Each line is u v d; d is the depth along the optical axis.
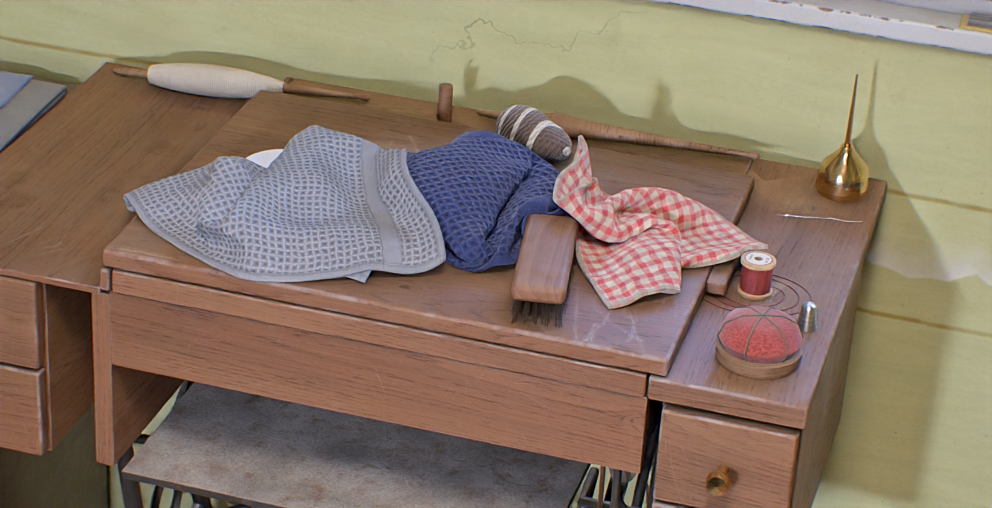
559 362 1.996
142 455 2.238
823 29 2.317
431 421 2.067
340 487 2.208
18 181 2.276
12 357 2.162
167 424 2.288
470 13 2.421
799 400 1.956
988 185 2.340
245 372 2.102
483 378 2.031
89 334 2.255
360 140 2.223
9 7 2.580
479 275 2.078
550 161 2.262
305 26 2.484
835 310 2.095
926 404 2.469
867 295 2.433
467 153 2.167
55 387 2.200
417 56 2.461
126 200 2.180
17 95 2.511
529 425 2.039
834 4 2.302
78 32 2.568
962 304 2.406
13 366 2.172
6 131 2.433
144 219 2.128
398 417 2.075
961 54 2.287
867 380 2.477
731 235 2.161
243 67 2.528
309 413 2.319
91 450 2.752
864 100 2.338
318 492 2.199
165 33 2.537
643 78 2.397
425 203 2.088
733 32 2.346
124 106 2.439
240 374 2.104
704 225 2.172
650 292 2.040
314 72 2.505
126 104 2.444
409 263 2.062
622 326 2.011
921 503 2.524
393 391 2.064
